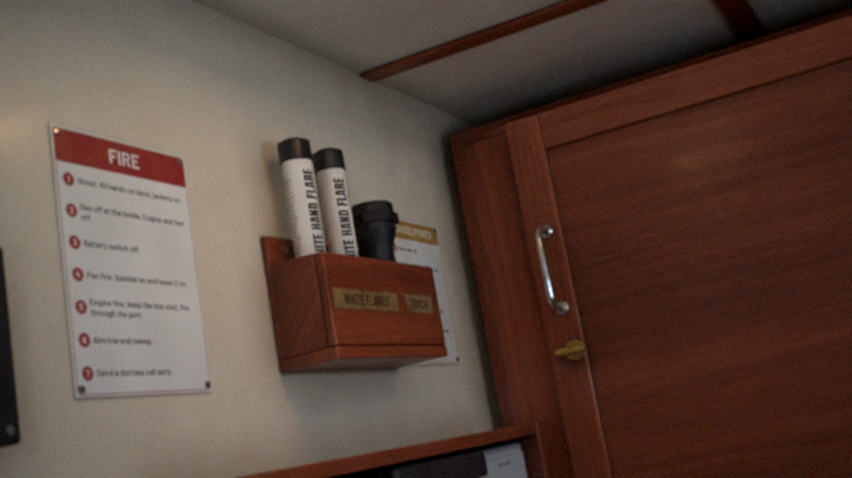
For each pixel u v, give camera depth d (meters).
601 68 1.413
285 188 1.015
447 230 1.380
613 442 1.260
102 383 0.768
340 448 1.027
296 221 1.001
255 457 0.906
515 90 1.436
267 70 1.080
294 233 1.001
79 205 0.792
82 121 0.819
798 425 1.175
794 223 1.201
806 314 1.185
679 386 1.235
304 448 0.974
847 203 1.180
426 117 1.410
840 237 1.179
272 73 1.088
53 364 0.733
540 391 1.318
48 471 0.706
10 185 0.738
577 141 1.322
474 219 1.382
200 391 0.862
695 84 1.262
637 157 1.287
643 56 1.397
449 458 1.044
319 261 0.962
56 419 0.723
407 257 1.255
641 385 1.254
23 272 0.729
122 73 0.876
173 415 0.828
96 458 0.746
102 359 0.773
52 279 0.751
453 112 1.480
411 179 1.321
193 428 0.845
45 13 0.812
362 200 1.193
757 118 1.232
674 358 1.241
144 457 0.789
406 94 1.368
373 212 1.119
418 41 1.198
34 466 0.697
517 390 1.331
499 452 1.195
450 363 1.287
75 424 0.737
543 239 1.320
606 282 1.286
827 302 1.177
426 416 1.201
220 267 0.929
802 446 1.171
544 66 1.362
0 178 0.732
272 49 1.100
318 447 0.994
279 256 1.003
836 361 1.166
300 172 1.010
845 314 1.168
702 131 1.257
